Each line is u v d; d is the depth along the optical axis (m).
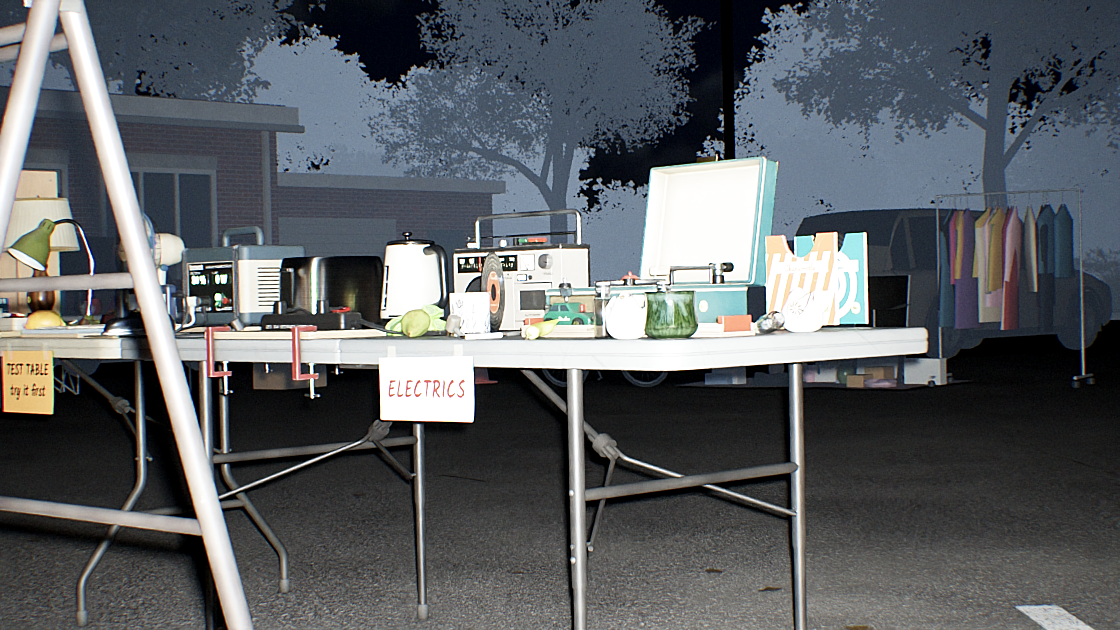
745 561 5.194
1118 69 42.409
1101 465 7.676
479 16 45.399
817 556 5.258
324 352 3.496
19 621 4.486
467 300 3.482
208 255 4.632
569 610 4.457
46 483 7.986
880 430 9.839
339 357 3.469
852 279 3.284
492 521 6.258
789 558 5.232
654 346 2.828
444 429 10.690
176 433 1.482
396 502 6.913
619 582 4.870
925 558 5.170
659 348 2.825
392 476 7.930
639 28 44.410
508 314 3.811
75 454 9.516
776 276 3.333
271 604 4.649
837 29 44.672
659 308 2.861
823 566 5.066
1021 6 39.328
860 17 44.148
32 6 1.356
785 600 4.526
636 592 4.701
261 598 4.747
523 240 3.784
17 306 5.773
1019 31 38.886
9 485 7.936
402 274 4.148
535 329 3.098
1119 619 4.165
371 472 8.137
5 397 4.541
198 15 35.471
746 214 3.562
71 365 5.056
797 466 3.479
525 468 8.153
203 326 4.734
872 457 8.285
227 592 1.512
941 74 42.041
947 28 40.417
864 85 43.815
